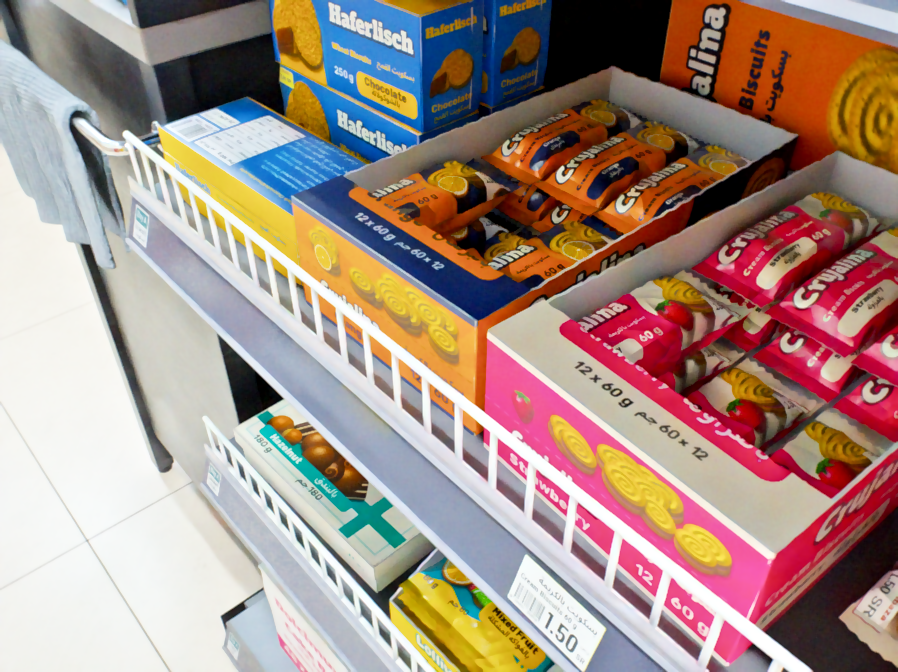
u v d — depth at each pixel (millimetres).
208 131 572
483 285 394
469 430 423
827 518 300
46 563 1248
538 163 531
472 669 579
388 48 508
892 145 499
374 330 411
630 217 486
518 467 396
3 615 1178
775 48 530
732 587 301
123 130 764
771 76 541
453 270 404
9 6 886
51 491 1355
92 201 718
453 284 395
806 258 440
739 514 289
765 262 436
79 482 1370
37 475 1381
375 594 679
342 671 763
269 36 668
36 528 1297
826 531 311
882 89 489
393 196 481
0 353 1624
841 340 403
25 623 1169
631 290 429
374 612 614
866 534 372
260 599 993
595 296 409
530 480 355
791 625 339
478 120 537
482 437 421
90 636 1153
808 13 158
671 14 578
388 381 454
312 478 719
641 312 396
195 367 934
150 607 1189
